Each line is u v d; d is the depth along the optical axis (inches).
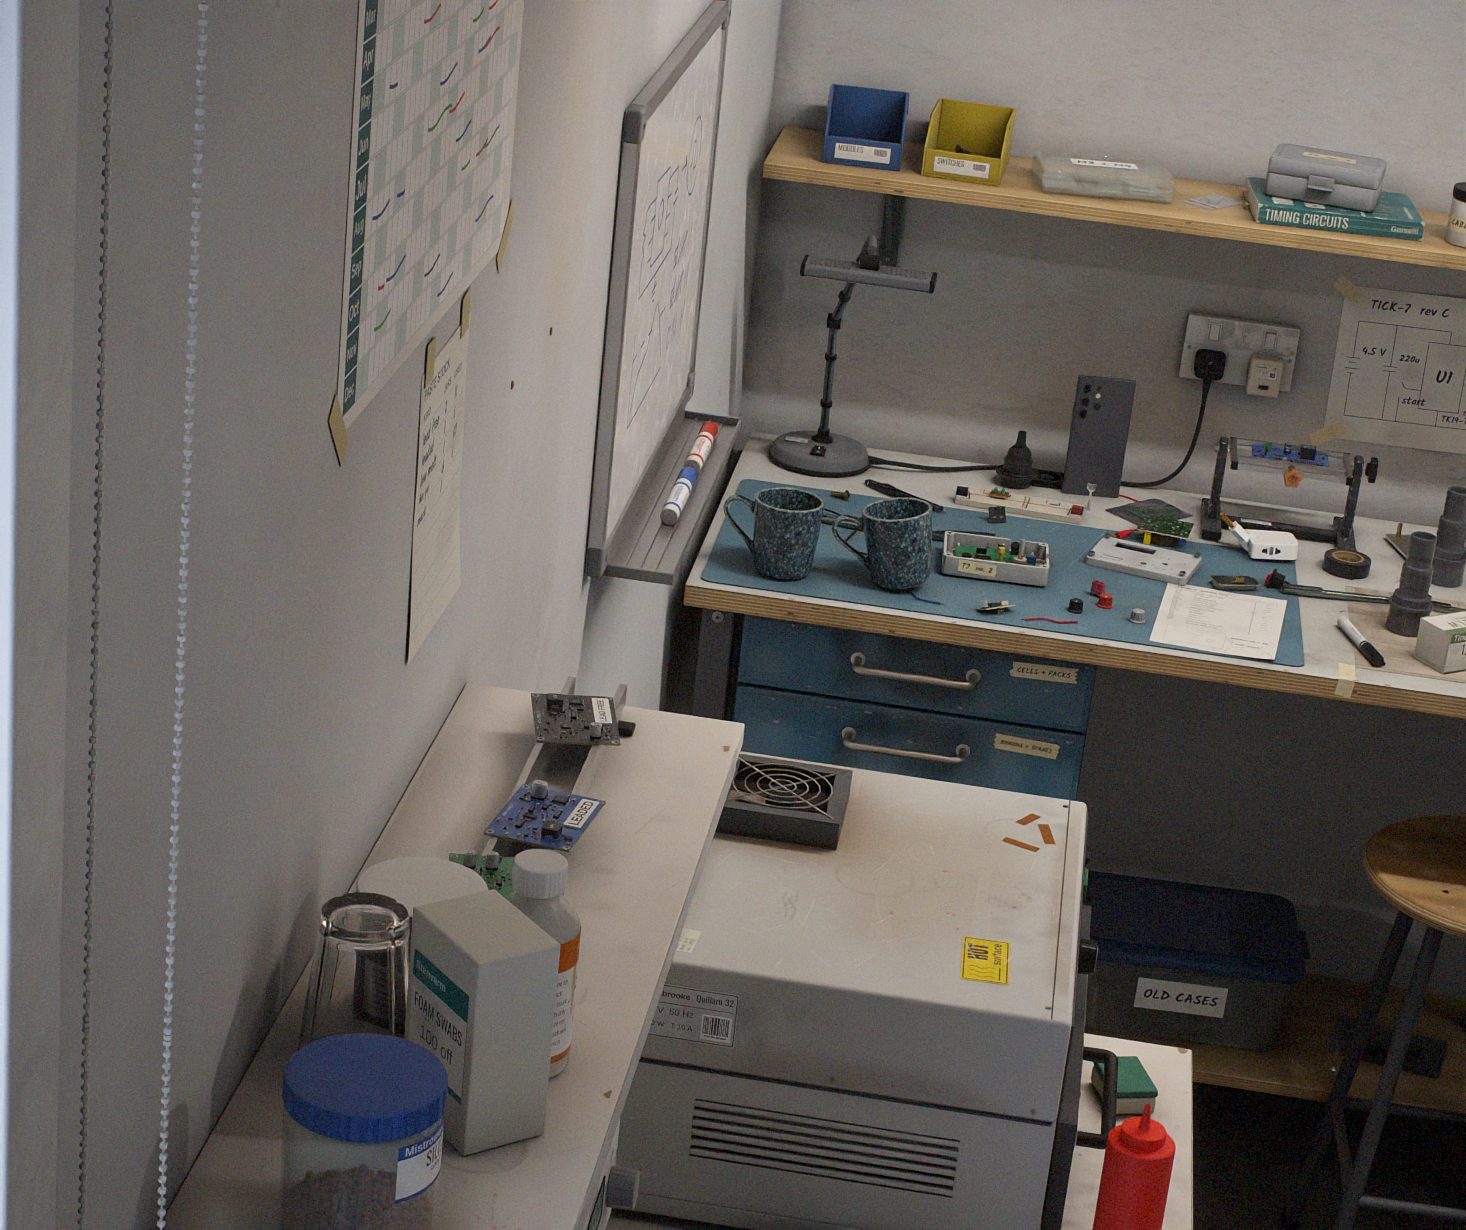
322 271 68.55
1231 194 157.12
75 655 54.44
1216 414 163.82
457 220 82.70
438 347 82.72
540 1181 69.08
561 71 95.73
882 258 162.91
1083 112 158.99
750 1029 98.71
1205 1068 161.46
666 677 149.97
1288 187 152.94
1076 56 158.00
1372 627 148.79
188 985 65.73
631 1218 102.25
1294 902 173.38
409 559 82.90
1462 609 151.34
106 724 56.93
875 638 145.82
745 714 148.11
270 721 69.72
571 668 116.76
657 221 119.39
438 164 79.21
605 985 77.67
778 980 97.99
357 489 75.28
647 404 124.28
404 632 83.65
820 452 161.40
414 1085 64.81
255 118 61.20
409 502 81.81
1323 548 158.67
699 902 102.18
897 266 163.21
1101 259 161.63
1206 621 147.05
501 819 83.48
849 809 110.01
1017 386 164.70
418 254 78.34
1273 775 170.79
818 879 104.64
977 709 146.44
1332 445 163.60
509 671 102.28
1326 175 152.21
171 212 56.40
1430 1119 159.04
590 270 107.37
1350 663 144.22
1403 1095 160.97
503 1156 69.87
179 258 57.33
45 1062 53.69
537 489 102.68
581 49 98.87
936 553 151.92
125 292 54.32
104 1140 60.86
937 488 161.15
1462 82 155.93
